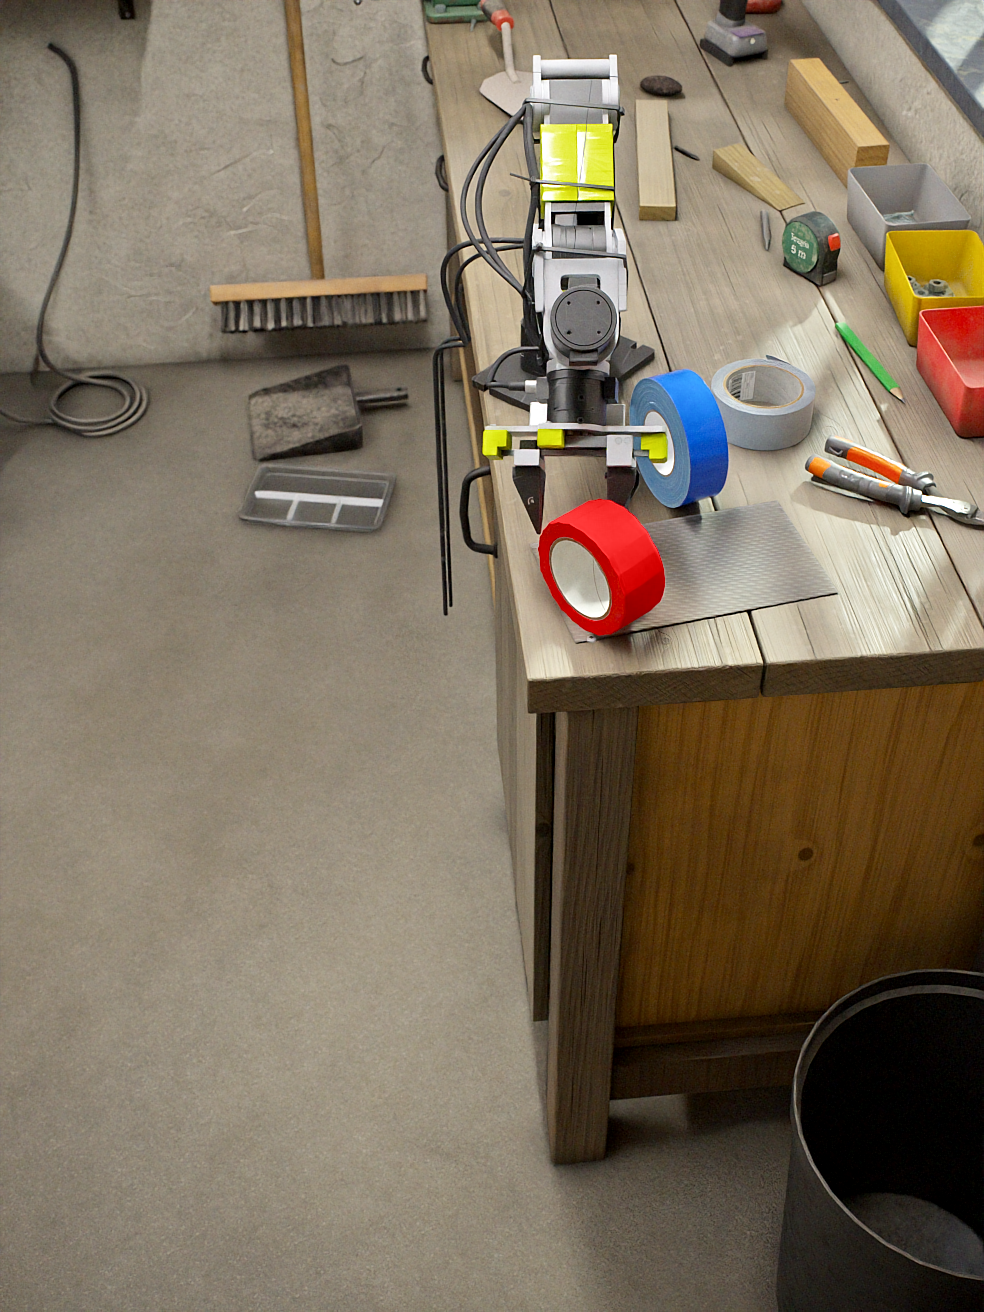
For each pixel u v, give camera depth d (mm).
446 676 2691
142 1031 2162
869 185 1990
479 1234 1934
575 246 1381
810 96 2172
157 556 2947
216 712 2632
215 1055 2132
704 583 1469
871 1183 1944
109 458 3188
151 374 3424
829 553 1503
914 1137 1877
